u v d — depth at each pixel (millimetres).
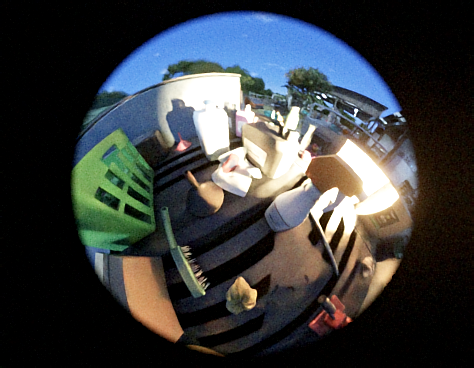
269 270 197
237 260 215
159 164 439
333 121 4188
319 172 97
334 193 384
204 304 117
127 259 68
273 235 262
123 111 163
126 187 154
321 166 92
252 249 236
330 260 188
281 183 387
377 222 174
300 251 226
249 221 288
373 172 183
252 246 242
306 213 142
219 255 220
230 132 684
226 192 349
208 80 362
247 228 274
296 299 126
